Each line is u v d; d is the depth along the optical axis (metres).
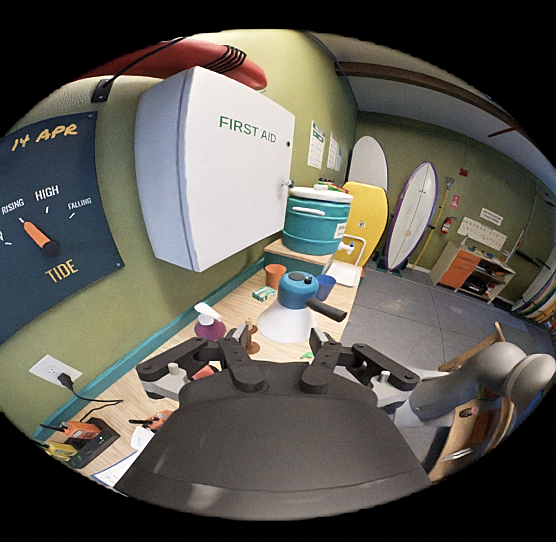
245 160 0.284
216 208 0.293
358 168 1.911
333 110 0.807
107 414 0.224
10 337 0.098
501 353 0.187
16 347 0.105
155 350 0.457
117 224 0.270
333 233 0.689
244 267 0.793
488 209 1.413
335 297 0.738
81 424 0.123
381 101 0.948
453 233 2.026
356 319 1.694
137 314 0.391
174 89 0.099
